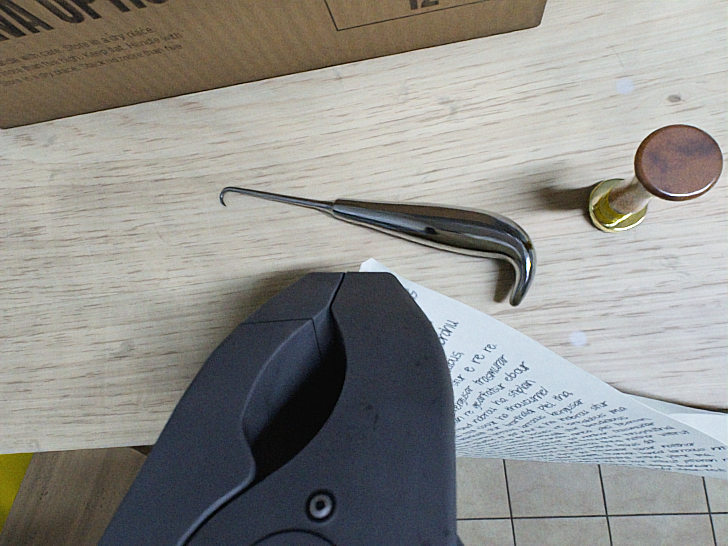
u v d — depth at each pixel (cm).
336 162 24.2
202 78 24.8
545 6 21.4
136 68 23.4
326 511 7.9
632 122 21.5
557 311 21.3
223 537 7.8
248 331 12.2
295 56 23.5
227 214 25.2
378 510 7.9
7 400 26.8
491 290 22.0
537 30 22.9
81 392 25.9
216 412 9.9
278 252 24.4
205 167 25.8
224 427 9.6
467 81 23.3
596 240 21.3
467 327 17.1
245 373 10.8
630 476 97.7
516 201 22.2
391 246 23.2
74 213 27.2
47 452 41.7
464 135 23.0
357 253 23.5
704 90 21.1
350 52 23.5
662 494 96.2
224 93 26.0
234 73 24.6
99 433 25.4
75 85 24.5
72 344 26.3
